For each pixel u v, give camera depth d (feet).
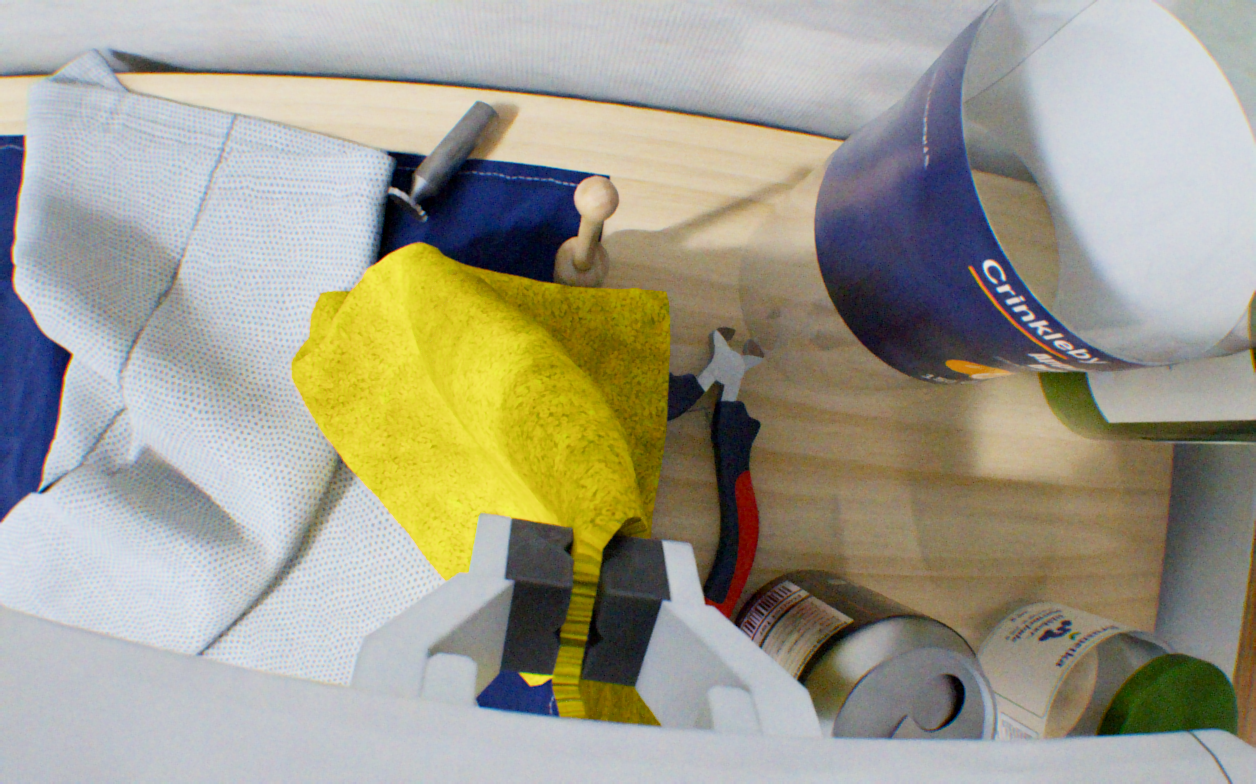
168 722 0.194
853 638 0.731
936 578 1.095
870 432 1.085
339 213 0.961
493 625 0.336
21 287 0.769
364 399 0.908
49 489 0.800
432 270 0.790
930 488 1.096
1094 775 0.256
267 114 0.977
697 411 1.050
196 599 0.890
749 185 1.069
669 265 1.050
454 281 0.752
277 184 0.961
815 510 1.070
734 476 1.015
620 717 0.525
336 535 0.966
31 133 0.873
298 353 0.893
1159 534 1.158
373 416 0.919
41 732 0.174
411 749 0.213
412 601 0.980
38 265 0.781
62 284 0.794
